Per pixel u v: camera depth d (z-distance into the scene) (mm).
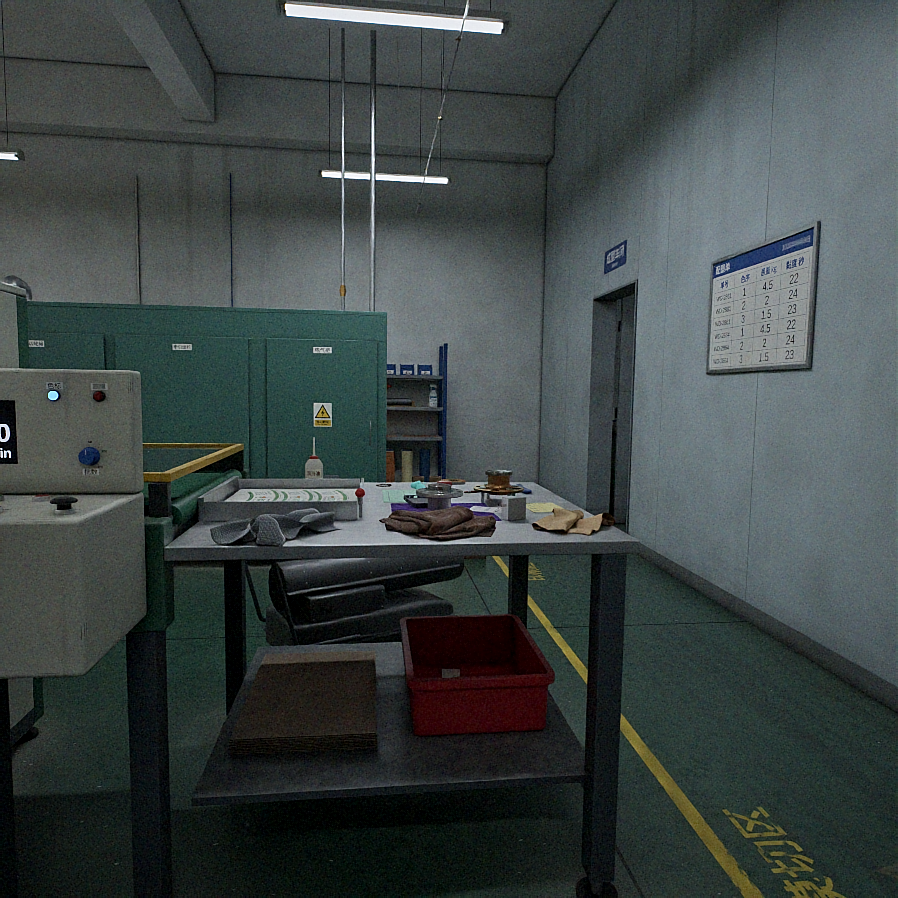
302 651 2289
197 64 6170
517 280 7709
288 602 2672
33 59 6602
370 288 4492
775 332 3297
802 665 2973
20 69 6595
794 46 3170
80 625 1048
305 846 1742
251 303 7359
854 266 2771
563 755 1653
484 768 1590
